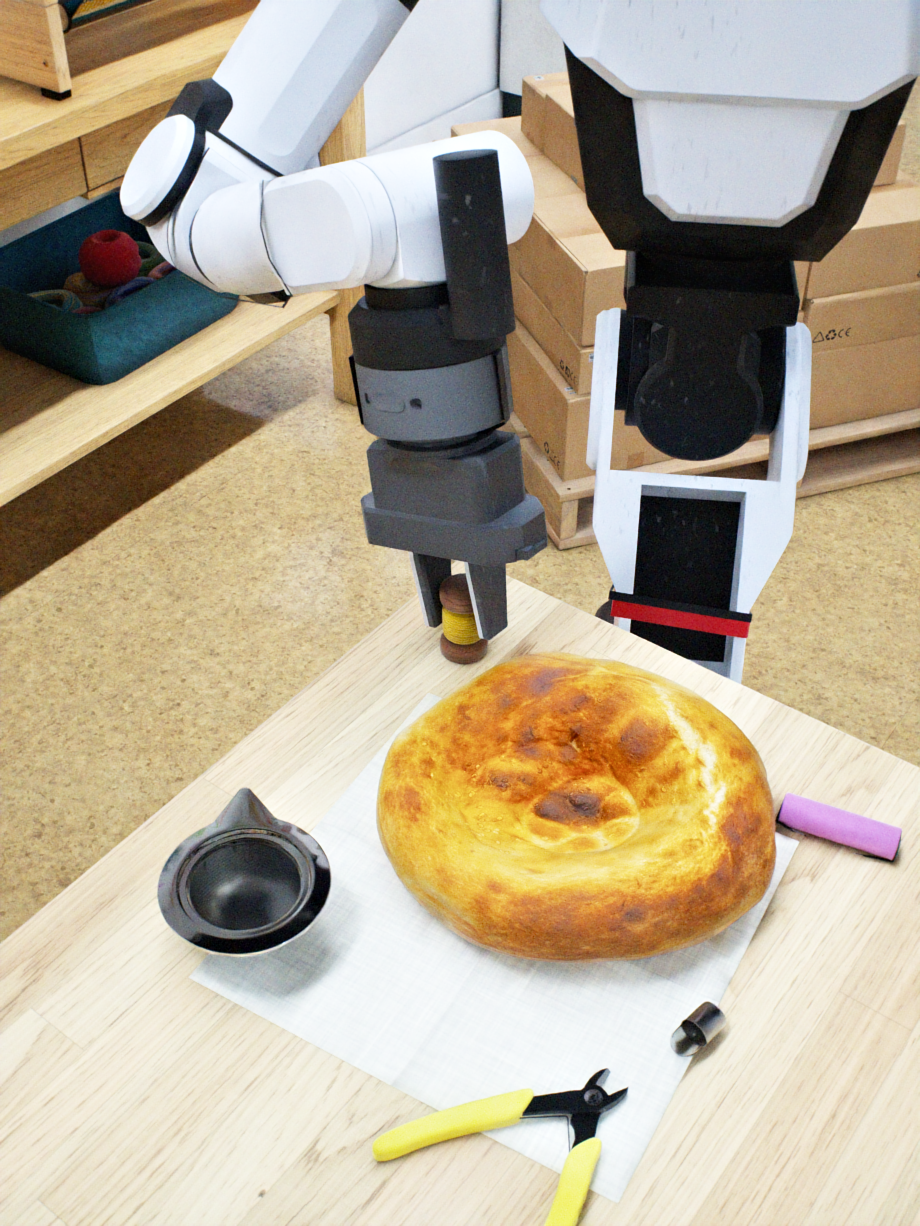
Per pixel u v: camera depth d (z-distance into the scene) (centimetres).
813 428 241.2
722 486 109.5
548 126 235.1
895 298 228.5
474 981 70.0
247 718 204.5
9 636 218.3
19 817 189.8
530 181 76.2
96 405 225.4
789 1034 67.6
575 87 95.9
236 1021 68.3
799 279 219.8
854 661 213.6
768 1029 67.8
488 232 70.8
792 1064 66.3
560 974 70.3
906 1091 65.2
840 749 82.2
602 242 213.1
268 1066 66.4
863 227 217.8
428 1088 65.4
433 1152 63.0
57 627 219.9
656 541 114.5
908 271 226.5
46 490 248.2
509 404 79.2
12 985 69.8
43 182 187.5
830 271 221.2
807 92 89.2
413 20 333.2
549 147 236.7
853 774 80.7
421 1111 64.6
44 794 193.1
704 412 110.6
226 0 217.3
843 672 211.7
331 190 71.1
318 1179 62.0
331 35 92.1
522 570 230.6
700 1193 61.4
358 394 81.1
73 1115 64.3
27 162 184.0
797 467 110.5
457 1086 65.5
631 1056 66.7
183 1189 61.6
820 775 80.7
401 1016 68.4
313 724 83.9
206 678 210.9
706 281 104.5
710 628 110.3
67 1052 66.9
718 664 116.1
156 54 198.0
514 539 79.4
